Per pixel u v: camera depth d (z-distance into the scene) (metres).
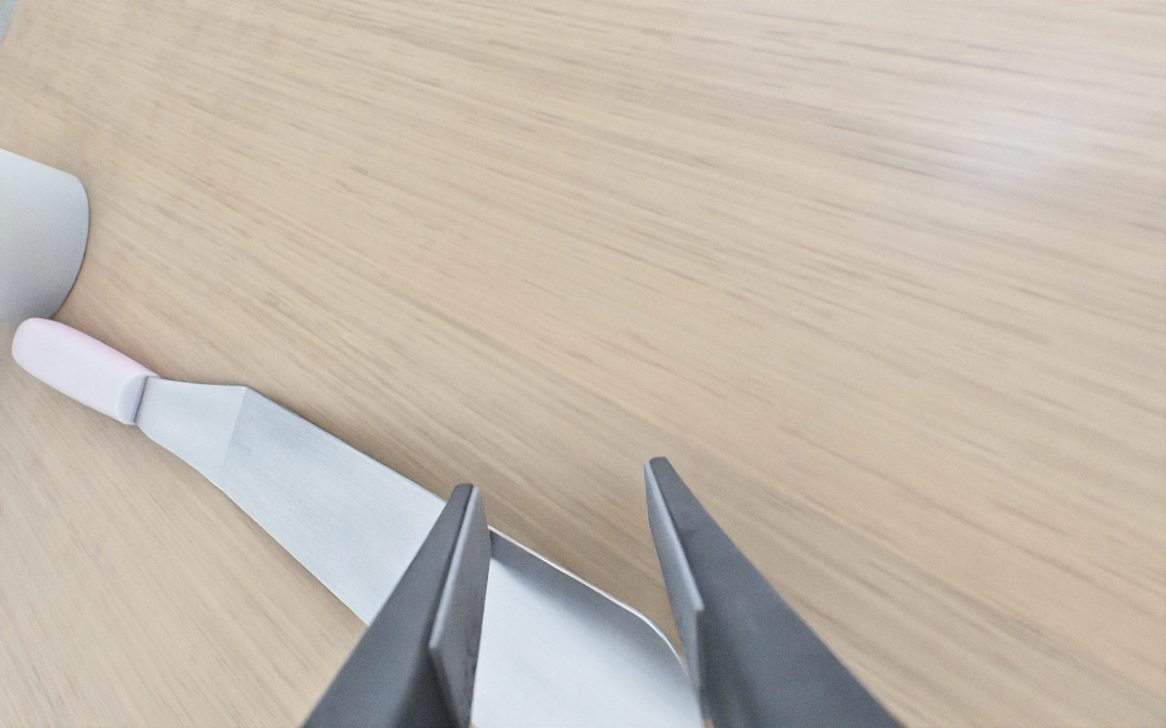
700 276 0.124
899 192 0.109
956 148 0.106
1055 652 0.089
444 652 0.070
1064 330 0.095
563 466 0.132
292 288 0.185
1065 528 0.091
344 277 0.174
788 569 0.108
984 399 0.098
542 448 0.135
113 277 0.237
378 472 0.136
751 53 0.126
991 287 0.100
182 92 0.234
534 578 0.103
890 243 0.108
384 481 0.134
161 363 0.212
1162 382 0.089
